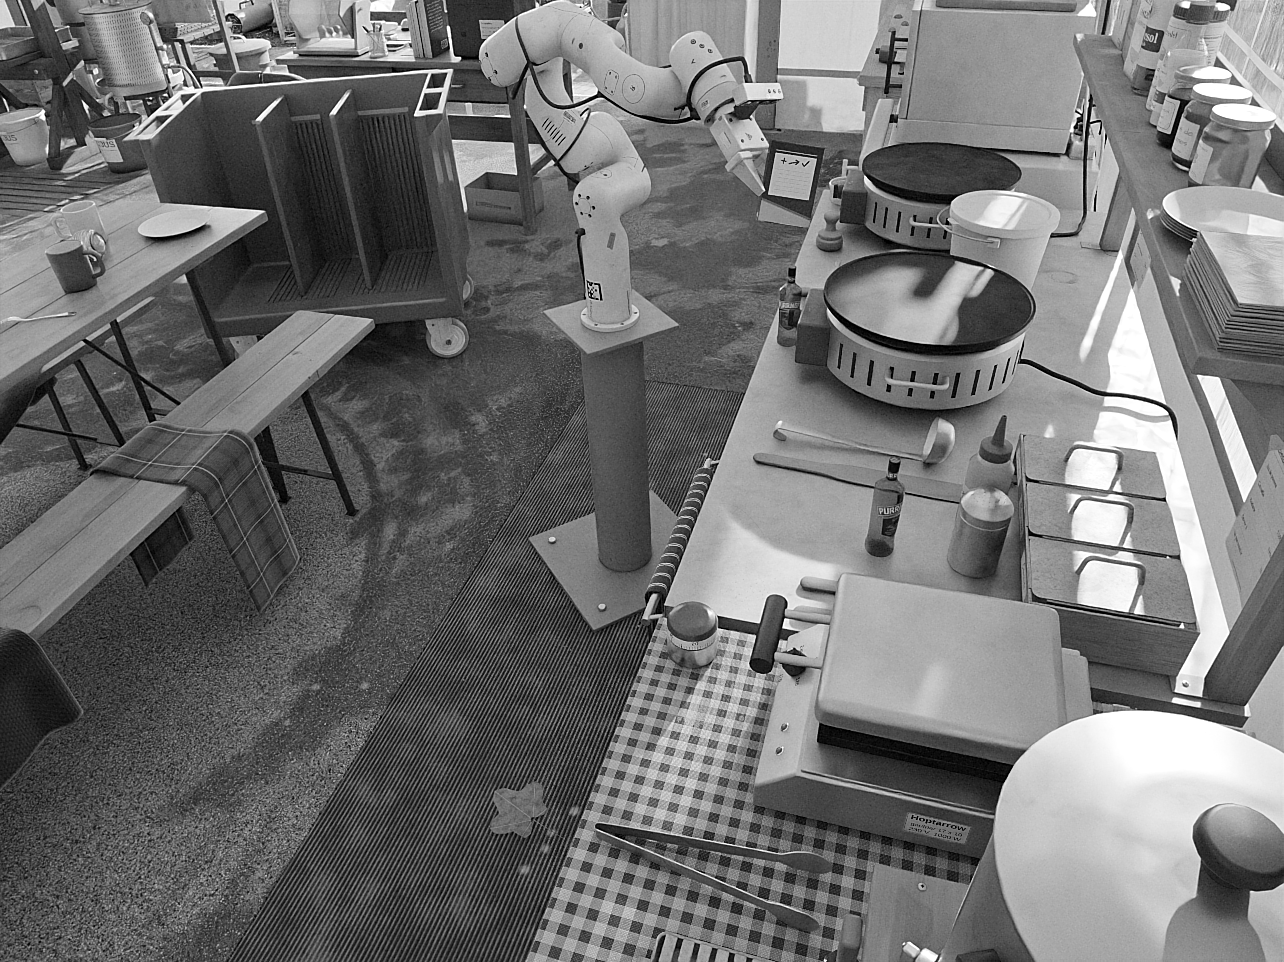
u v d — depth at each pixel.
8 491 2.668
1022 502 1.178
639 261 3.779
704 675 1.066
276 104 2.916
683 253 3.827
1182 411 1.779
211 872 1.682
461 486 2.603
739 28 4.843
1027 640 0.849
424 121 2.640
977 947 0.459
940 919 0.699
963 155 2.041
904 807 0.838
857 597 0.903
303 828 1.751
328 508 2.545
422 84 3.065
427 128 2.658
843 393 1.539
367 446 2.781
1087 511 1.143
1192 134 1.092
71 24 5.380
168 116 2.787
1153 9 1.334
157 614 2.234
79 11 4.747
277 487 2.546
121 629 2.196
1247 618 0.938
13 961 1.551
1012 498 1.302
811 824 0.908
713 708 1.028
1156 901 0.390
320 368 2.256
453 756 1.874
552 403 2.934
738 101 1.310
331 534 2.455
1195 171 1.046
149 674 2.078
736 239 3.924
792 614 0.911
